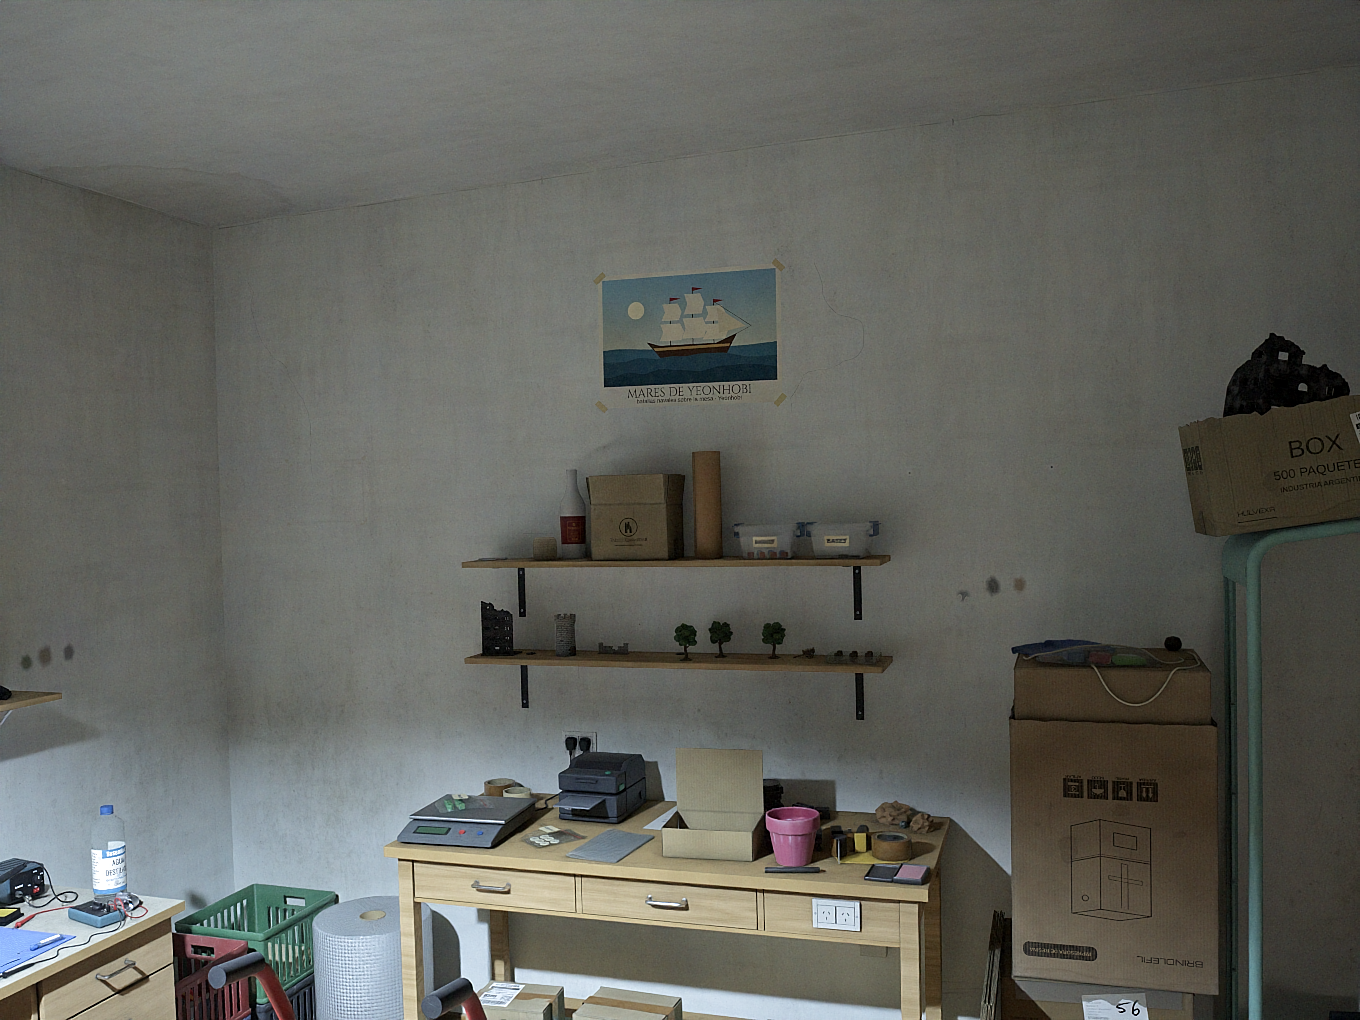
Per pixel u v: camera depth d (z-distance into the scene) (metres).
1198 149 3.130
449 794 3.545
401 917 3.243
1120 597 3.223
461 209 3.818
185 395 3.985
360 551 3.970
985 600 3.336
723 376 3.556
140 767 3.750
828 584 3.476
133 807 3.716
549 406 3.739
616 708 3.695
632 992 3.346
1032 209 3.268
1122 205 3.194
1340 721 3.059
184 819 3.937
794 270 3.482
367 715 3.978
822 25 2.629
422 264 3.868
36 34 2.438
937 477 3.369
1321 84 3.032
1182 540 3.170
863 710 3.448
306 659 4.049
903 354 3.390
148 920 2.940
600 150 3.485
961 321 3.336
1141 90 3.163
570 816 3.426
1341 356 3.036
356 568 3.976
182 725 3.939
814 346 3.470
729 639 3.495
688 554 3.608
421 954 3.266
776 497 3.518
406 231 3.883
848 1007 3.489
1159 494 3.185
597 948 3.737
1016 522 3.304
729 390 3.551
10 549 3.289
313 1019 3.862
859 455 3.437
